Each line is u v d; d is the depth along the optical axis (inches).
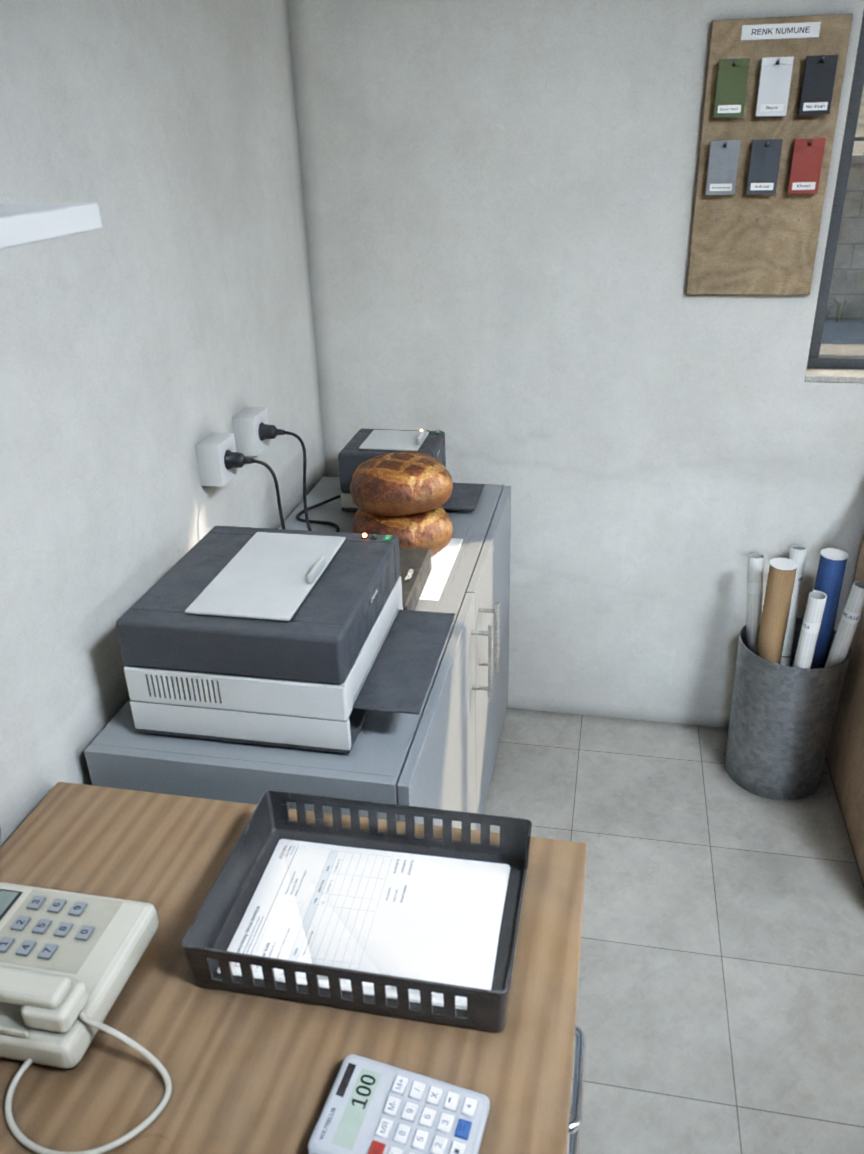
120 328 56.14
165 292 61.35
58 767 52.70
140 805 49.28
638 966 74.17
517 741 101.50
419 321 88.97
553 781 95.20
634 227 81.47
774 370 84.60
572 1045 35.86
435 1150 31.67
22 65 45.62
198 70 63.88
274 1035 36.57
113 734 55.16
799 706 86.23
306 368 90.01
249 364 76.08
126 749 53.79
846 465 87.20
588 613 99.70
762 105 74.33
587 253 83.21
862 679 86.08
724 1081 65.15
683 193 79.49
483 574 74.95
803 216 78.00
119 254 55.48
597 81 76.96
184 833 47.23
